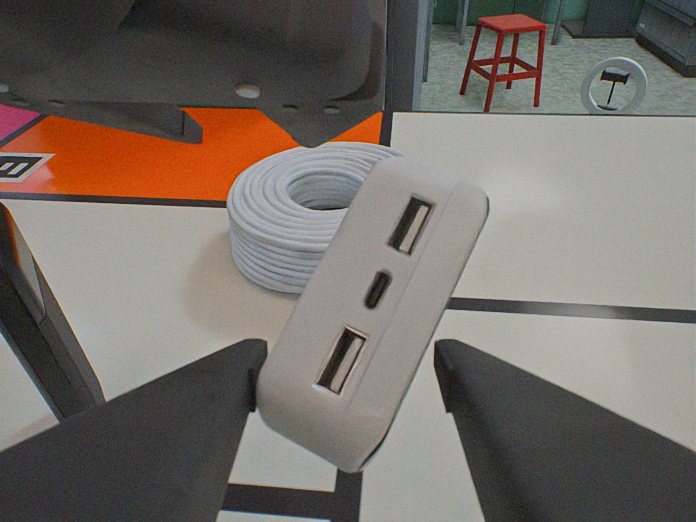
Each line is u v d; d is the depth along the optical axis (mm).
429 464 275
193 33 95
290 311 372
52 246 442
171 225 465
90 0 82
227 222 468
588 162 549
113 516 58
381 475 270
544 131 615
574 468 68
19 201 503
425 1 1284
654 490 63
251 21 97
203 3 92
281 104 141
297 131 176
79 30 85
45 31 82
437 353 116
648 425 292
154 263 420
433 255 103
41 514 59
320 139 191
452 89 3244
